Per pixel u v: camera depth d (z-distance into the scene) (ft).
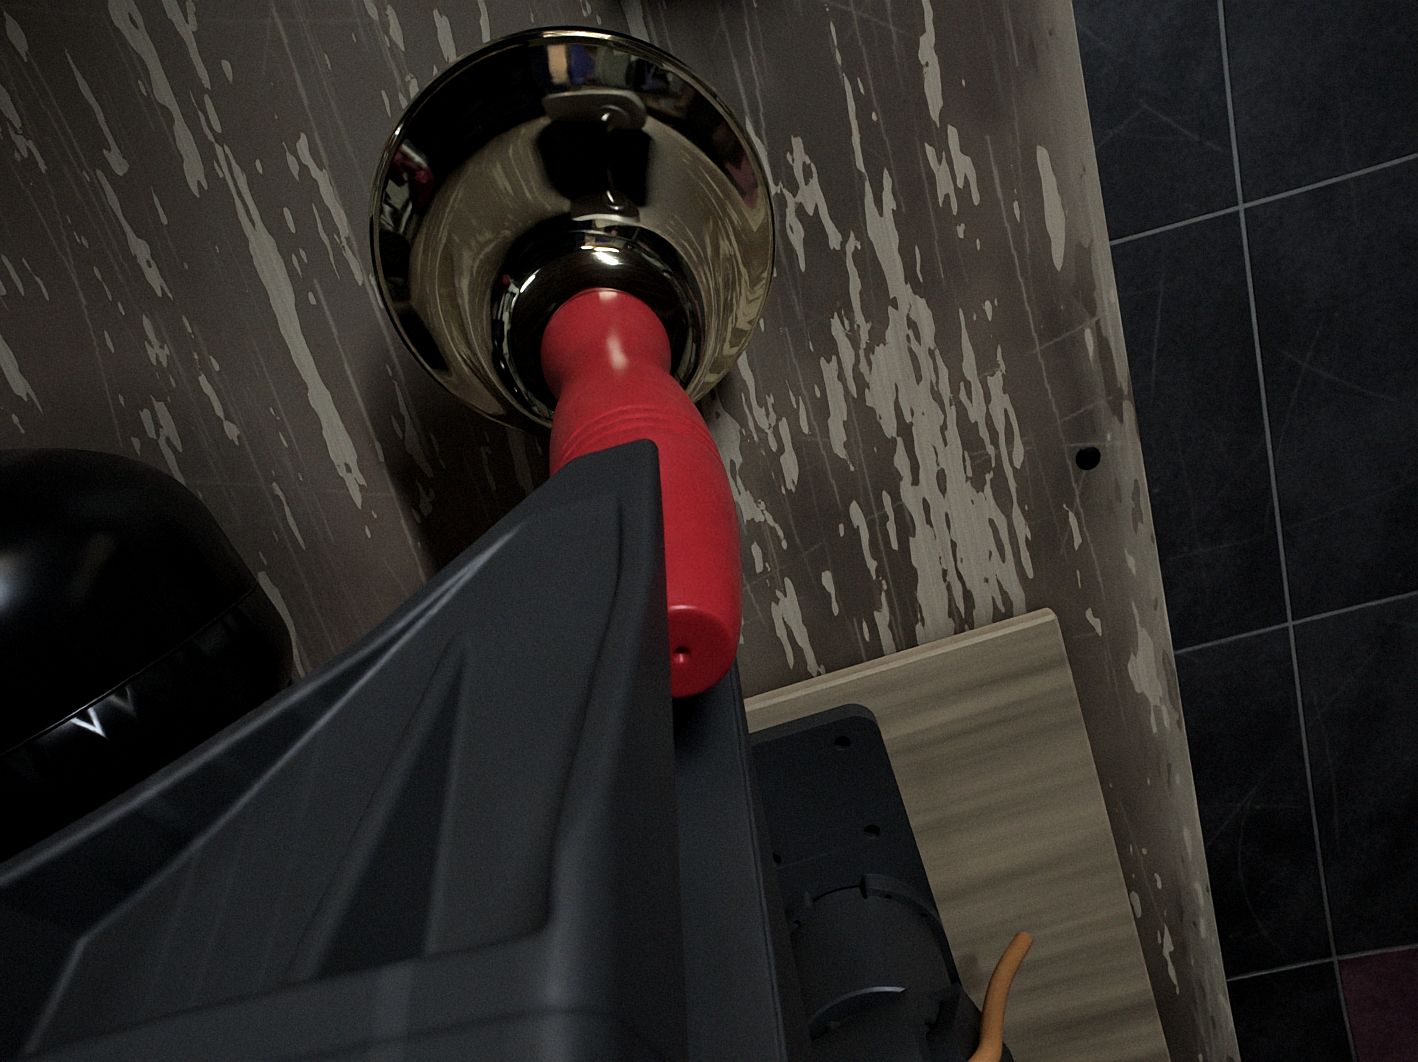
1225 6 3.458
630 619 0.341
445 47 1.098
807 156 1.134
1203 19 3.467
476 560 0.413
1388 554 4.035
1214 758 4.292
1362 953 4.588
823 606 1.291
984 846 1.354
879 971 1.175
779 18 1.093
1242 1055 4.743
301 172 1.133
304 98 1.111
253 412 1.211
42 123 1.118
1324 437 3.894
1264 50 3.499
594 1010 0.224
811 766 1.280
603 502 0.419
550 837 0.314
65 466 0.980
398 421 1.216
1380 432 3.891
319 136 1.123
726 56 1.104
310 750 0.369
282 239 1.154
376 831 0.292
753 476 1.240
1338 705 4.226
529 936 0.231
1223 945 4.568
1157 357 3.797
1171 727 1.346
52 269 1.161
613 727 0.286
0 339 1.183
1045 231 1.160
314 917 0.264
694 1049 0.389
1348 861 4.445
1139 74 3.513
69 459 0.999
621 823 0.265
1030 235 1.162
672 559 0.414
